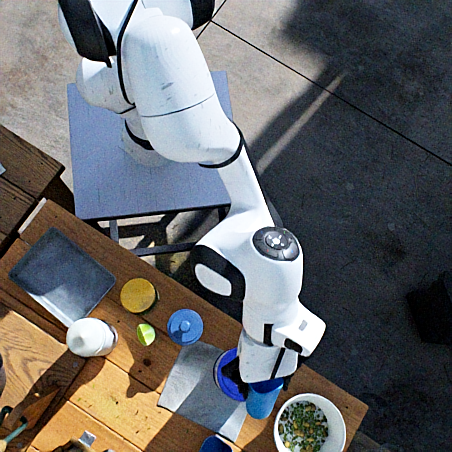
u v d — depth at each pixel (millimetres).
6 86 2218
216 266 767
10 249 1211
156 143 698
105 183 1333
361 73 2351
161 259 2082
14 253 1209
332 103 2305
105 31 668
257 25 2375
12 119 2184
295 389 1177
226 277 761
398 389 2022
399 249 2161
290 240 747
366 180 2226
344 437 1086
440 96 2350
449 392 2033
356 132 2278
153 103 660
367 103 2316
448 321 1763
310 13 2410
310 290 2093
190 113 666
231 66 2315
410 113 2319
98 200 1321
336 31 2396
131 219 2113
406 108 2324
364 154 2255
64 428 1124
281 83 2311
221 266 765
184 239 2109
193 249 803
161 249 1885
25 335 1147
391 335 2071
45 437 1117
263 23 2380
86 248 1223
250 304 790
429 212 2210
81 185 1327
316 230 2156
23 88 2221
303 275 2106
